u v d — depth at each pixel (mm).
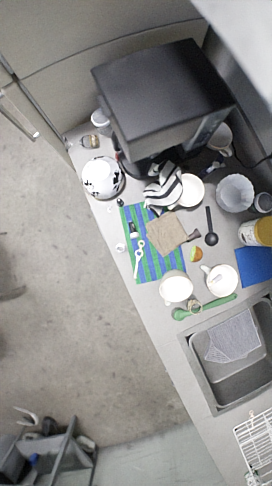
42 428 1580
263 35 170
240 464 750
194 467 1142
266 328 862
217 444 754
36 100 601
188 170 772
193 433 1475
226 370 919
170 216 768
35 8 318
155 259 771
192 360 762
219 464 751
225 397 804
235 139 783
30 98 593
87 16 392
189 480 1046
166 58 429
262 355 920
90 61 544
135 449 1509
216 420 758
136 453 1459
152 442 1534
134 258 771
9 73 461
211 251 774
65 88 611
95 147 782
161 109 426
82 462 1393
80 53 500
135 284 772
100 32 454
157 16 457
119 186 733
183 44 430
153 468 1251
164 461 1289
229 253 774
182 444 1402
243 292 770
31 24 351
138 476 1210
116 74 428
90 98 715
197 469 1116
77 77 587
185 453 1300
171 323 768
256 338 868
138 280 769
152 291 771
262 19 157
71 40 444
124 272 772
